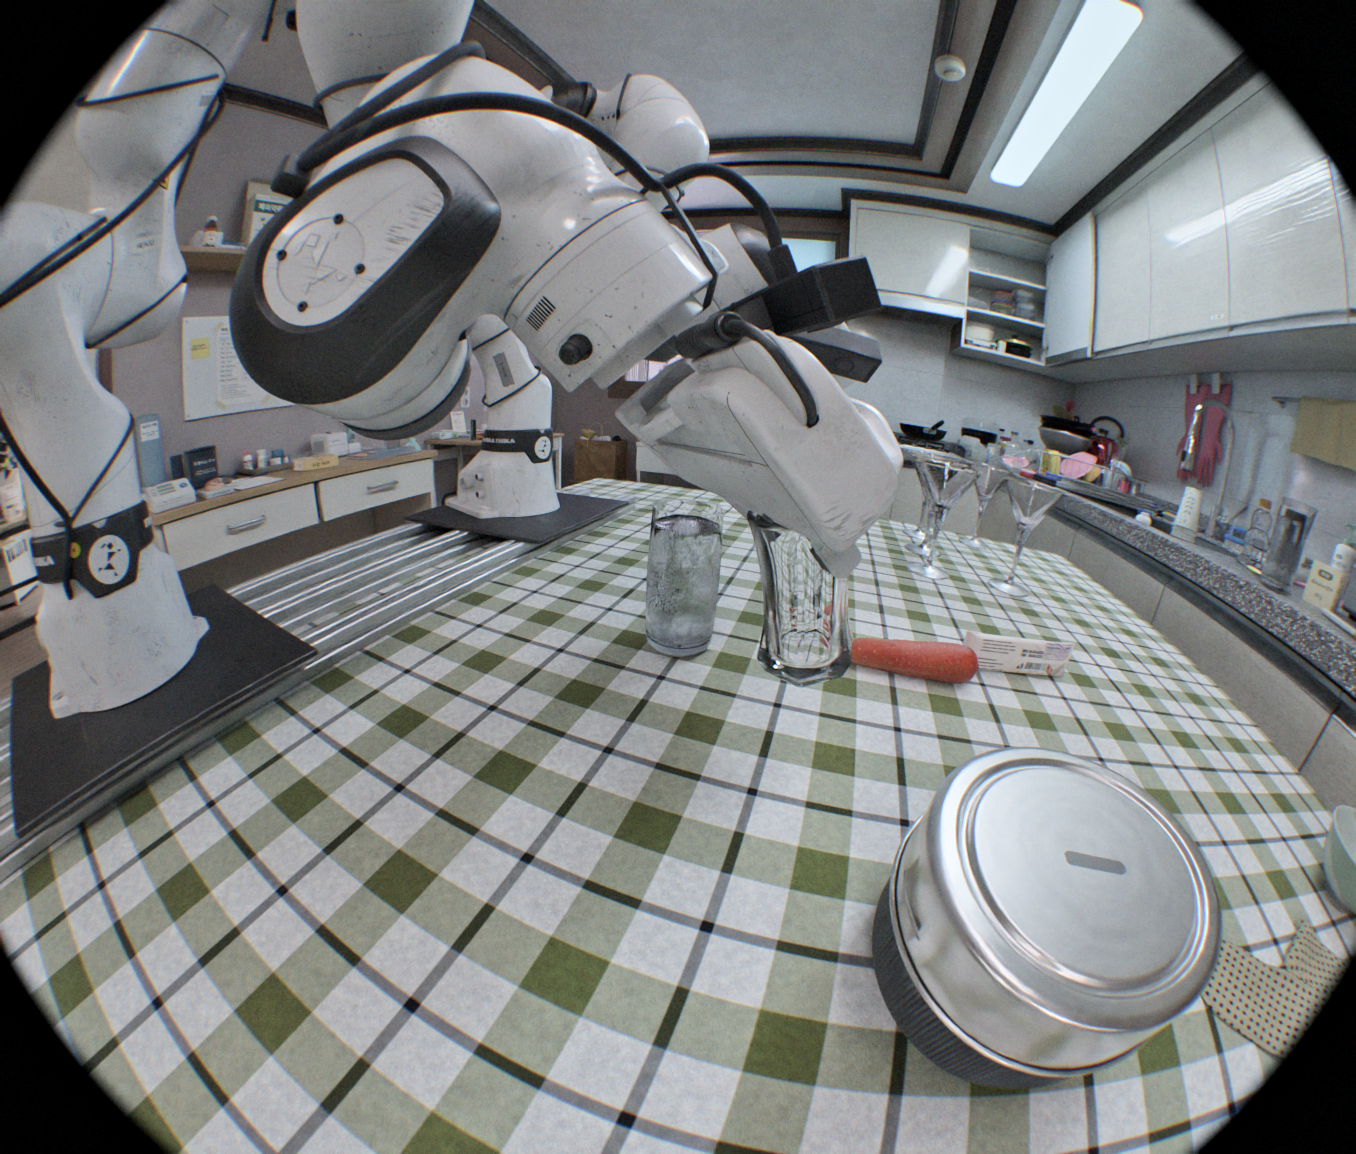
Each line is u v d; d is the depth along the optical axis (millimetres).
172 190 136
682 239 171
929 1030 105
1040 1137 60
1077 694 380
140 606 209
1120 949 78
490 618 474
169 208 144
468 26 673
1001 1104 82
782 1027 138
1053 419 1554
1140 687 385
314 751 256
